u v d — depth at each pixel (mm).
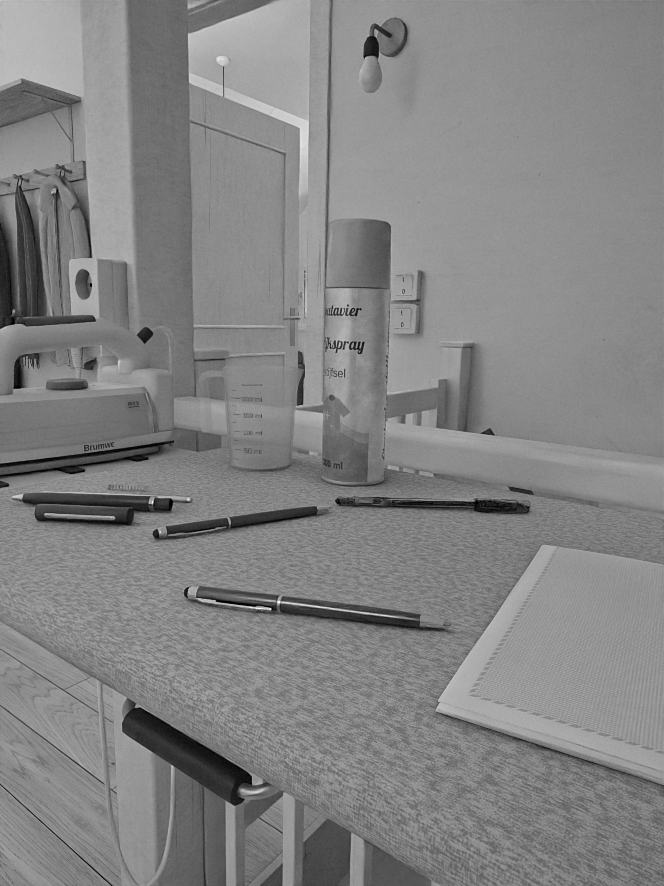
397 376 1815
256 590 335
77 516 431
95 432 652
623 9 1356
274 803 1389
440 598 330
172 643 279
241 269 3105
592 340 1485
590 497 548
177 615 305
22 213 2769
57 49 2562
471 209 1617
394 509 485
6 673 1868
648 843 176
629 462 531
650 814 187
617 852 173
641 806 190
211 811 1079
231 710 235
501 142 1549
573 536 432
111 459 666
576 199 1464
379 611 299
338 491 533
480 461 604
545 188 1502
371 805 196
